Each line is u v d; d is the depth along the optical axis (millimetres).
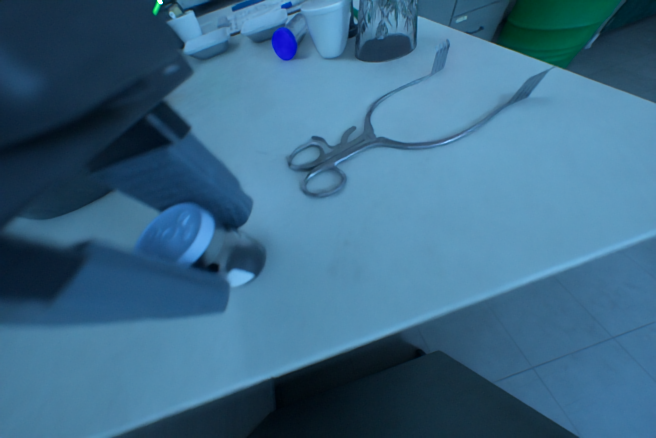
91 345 99
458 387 399
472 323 746
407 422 350
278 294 95
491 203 100
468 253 89
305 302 91
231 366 83
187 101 254
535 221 91
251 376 79
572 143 110
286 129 173
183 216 69
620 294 710
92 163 62
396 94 170
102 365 93
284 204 126
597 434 557
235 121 199
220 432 491
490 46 183
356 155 138
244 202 86
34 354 103
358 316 84
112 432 78
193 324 95
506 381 647
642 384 590
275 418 580
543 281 774
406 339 758
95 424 81
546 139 114
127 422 79
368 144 137
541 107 129
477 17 1357
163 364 88
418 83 173
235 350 86
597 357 637
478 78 160
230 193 78
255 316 92
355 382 632
